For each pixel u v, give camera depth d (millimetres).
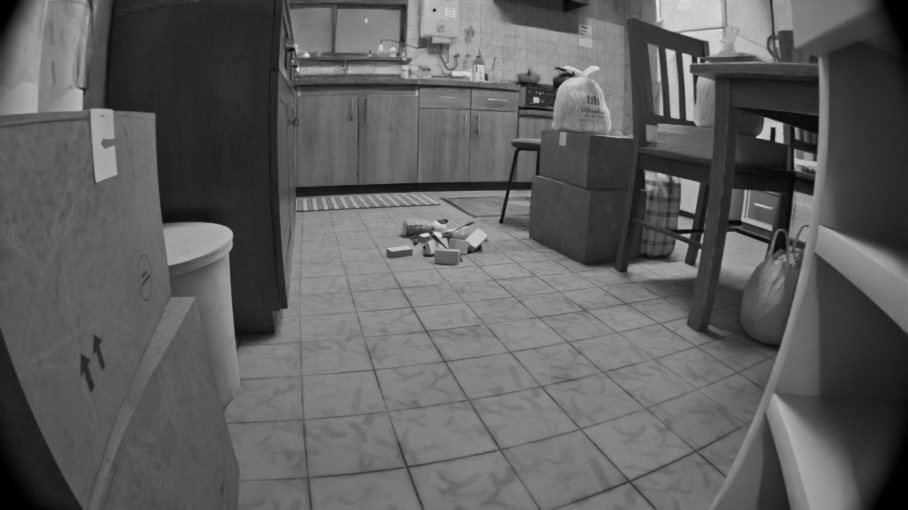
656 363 921
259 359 903
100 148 246
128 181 312
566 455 648
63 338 176
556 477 599
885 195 220
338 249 1747
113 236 276
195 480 349
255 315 1002
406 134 3005
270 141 910
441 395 821
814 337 272
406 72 3195
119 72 741
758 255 1815
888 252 183
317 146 2845
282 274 997
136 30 727
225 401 718
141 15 720
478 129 3101
